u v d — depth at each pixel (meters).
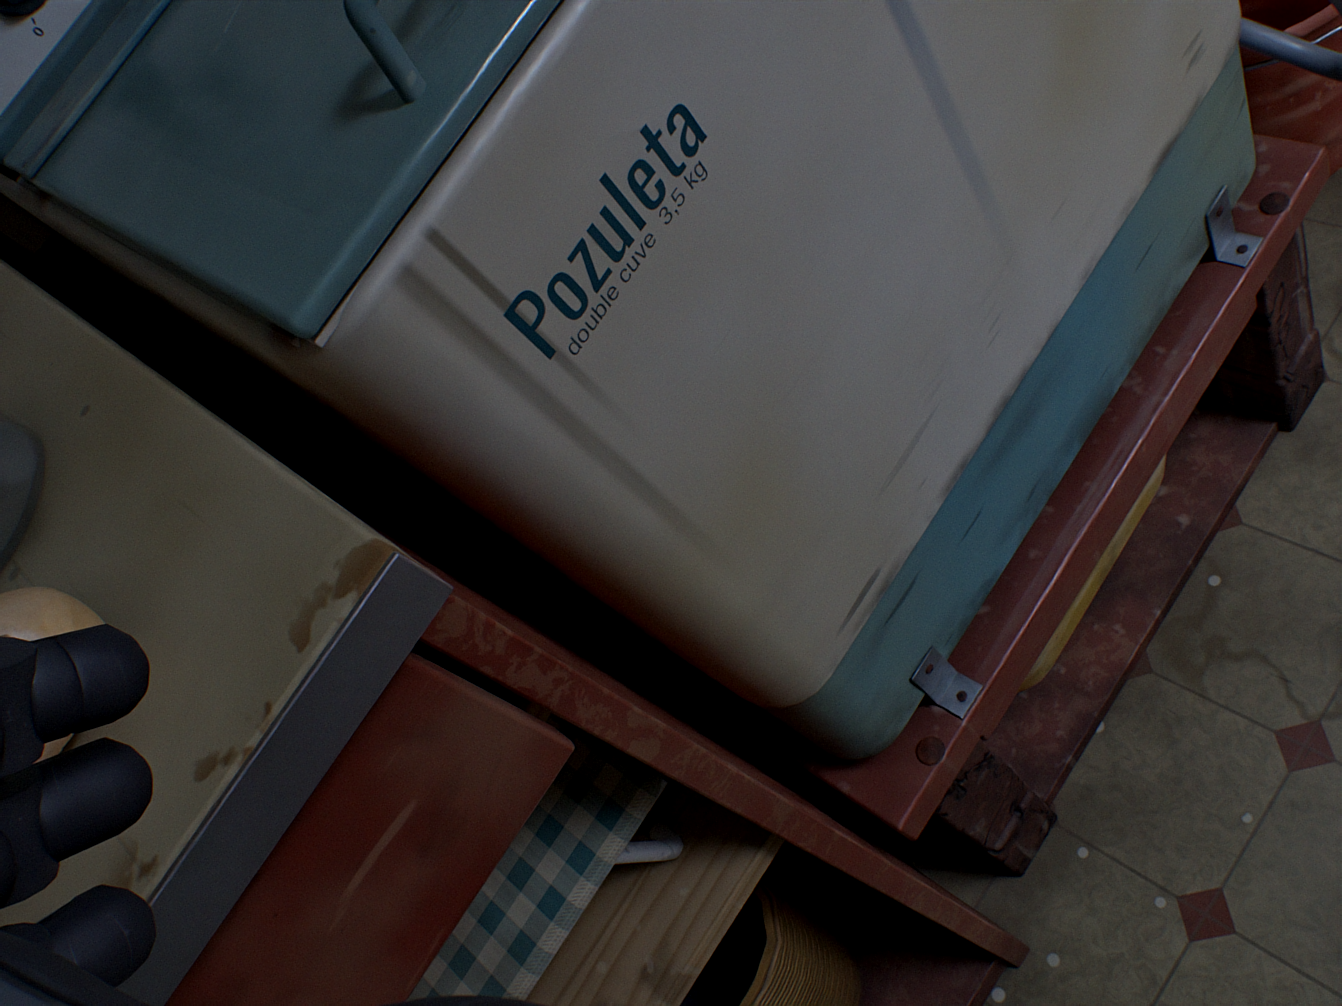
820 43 0.527
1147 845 1.032
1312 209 1.218
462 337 0.454
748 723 0.928
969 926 0.914
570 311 0.485
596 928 0.719
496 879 0.665
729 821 0.707
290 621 0.369
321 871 0.407
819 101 0.540
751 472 0.607
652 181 0.490
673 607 0.618
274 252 0.433
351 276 0.417
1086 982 1.008
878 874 0.764
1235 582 1.093
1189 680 1.075
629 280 0.501
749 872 0.689
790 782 1.209
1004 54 0.622
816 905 1.116
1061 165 0.701
